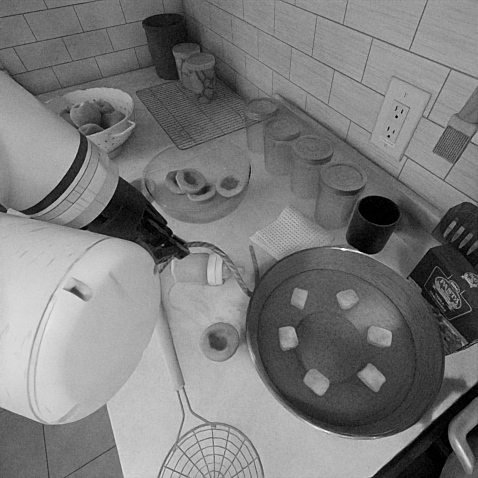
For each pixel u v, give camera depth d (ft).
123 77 3.675
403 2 1.390
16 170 0.760
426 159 1.630
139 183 2.291
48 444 3.803
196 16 3.375
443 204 1.656
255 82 2.863
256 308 1.406
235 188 2.078
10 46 3.057
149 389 1.449
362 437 1.009
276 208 2.188
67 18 3.134
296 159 1.978
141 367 1.514
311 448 1.282
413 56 1.455
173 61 3.395
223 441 1.307
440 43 1.328
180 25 3.189
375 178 1.941
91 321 0.442
